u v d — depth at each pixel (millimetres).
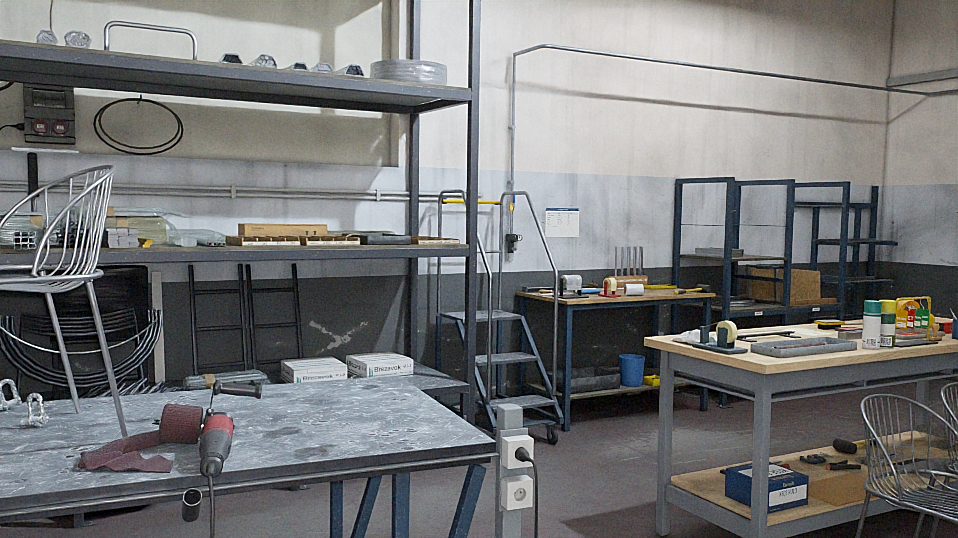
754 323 6881
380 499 3965
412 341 5249
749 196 6744
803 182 7051
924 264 7258
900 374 3480
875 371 3396
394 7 5176
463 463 2226
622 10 5963
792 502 3278
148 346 3813
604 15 5886
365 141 5213
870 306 3352
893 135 7488
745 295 6698
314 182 4916
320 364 4498
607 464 4562
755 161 6748
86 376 3621
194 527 3604
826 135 7150
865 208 7481
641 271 6093
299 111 4989
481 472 2262
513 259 5654
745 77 6621
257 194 4730
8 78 4061
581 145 5870
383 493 4048
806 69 6964
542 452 4764
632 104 6072
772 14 6717
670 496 3540
